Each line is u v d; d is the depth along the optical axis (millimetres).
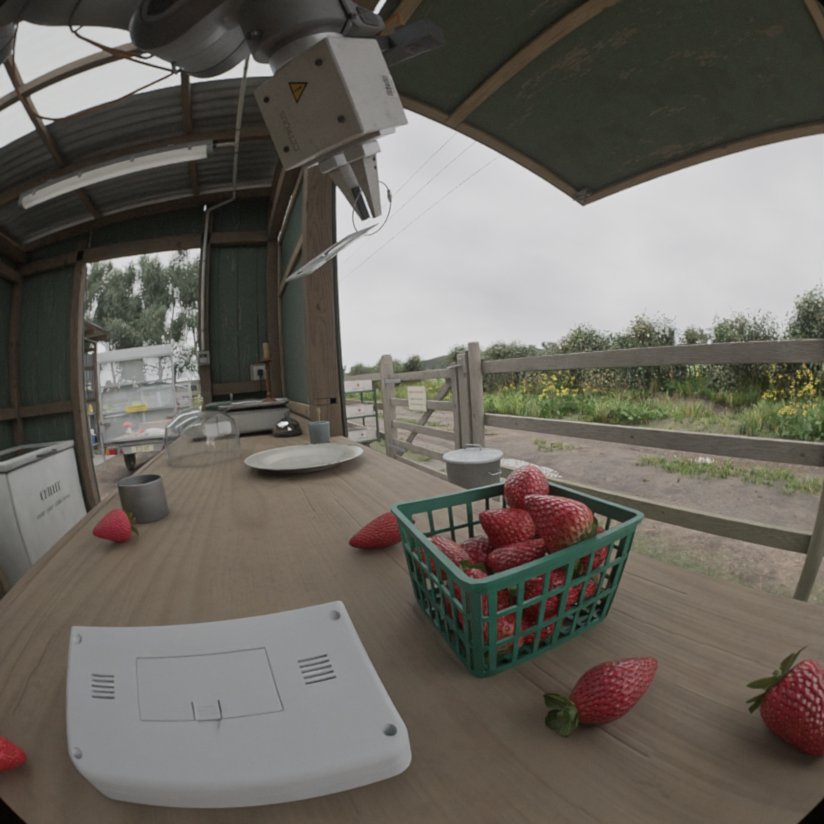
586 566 152
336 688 105
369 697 103
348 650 122
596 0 386
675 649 119
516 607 132
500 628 143
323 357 930
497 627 143
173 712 76
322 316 924
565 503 151
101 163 1077
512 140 1091
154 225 1875
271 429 1060
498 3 502
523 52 652
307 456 679
